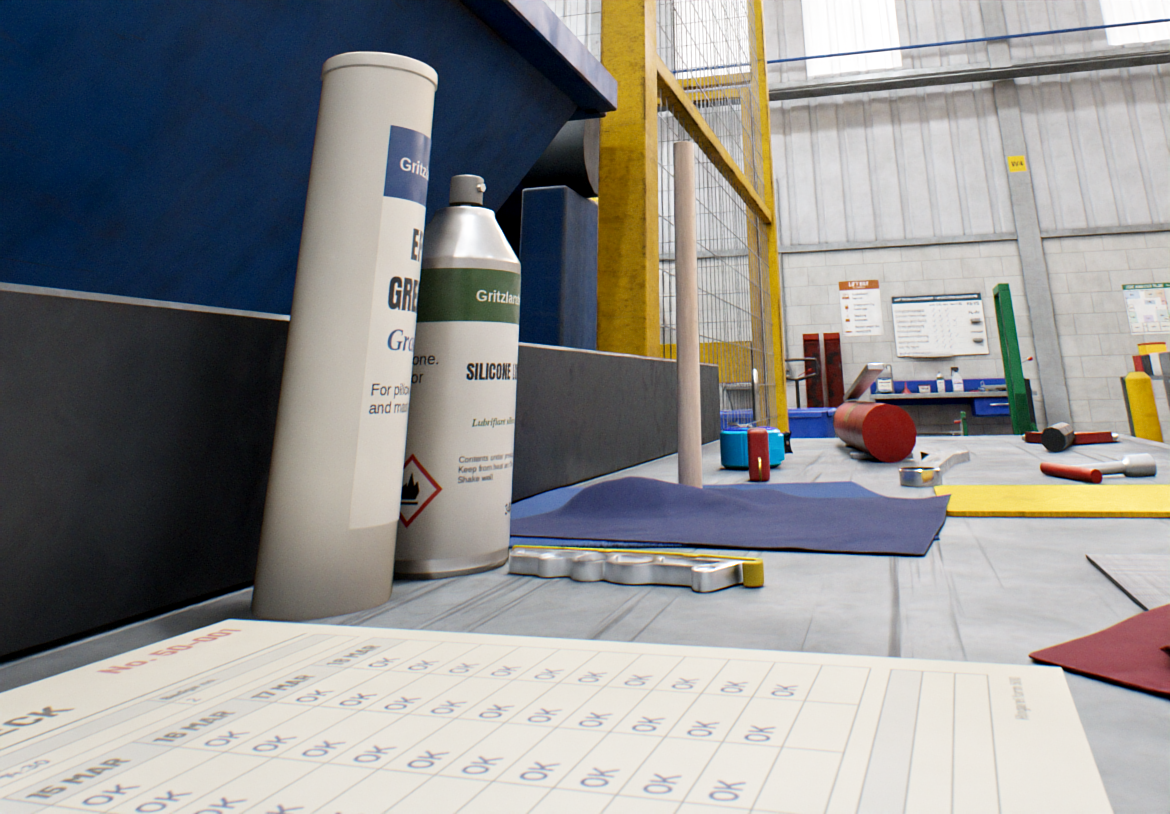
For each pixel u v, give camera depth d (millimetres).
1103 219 8572
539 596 349
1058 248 8574
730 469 882
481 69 981
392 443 360
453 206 484
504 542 416
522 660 246
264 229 801
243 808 160
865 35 9915
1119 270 8381
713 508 555
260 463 394
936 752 177
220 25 650
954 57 9484
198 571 354
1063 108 9029
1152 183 8600
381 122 394
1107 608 308
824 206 9266
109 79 588
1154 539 437
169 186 671
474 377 423
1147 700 219
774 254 3043
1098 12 9291
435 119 940
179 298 757
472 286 436
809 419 4461
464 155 1042
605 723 197
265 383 403
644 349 1233
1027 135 9019
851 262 8985
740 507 555
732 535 467
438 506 398
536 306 1312
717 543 445
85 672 245
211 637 278
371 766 177
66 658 281
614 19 1429
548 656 249
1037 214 8730
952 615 304
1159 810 163
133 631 312
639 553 386
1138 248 8409
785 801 158
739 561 363
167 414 347
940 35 9634
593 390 840
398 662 247
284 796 165
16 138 548
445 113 952
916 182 9115
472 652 254
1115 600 319
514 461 653
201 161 684
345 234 373
